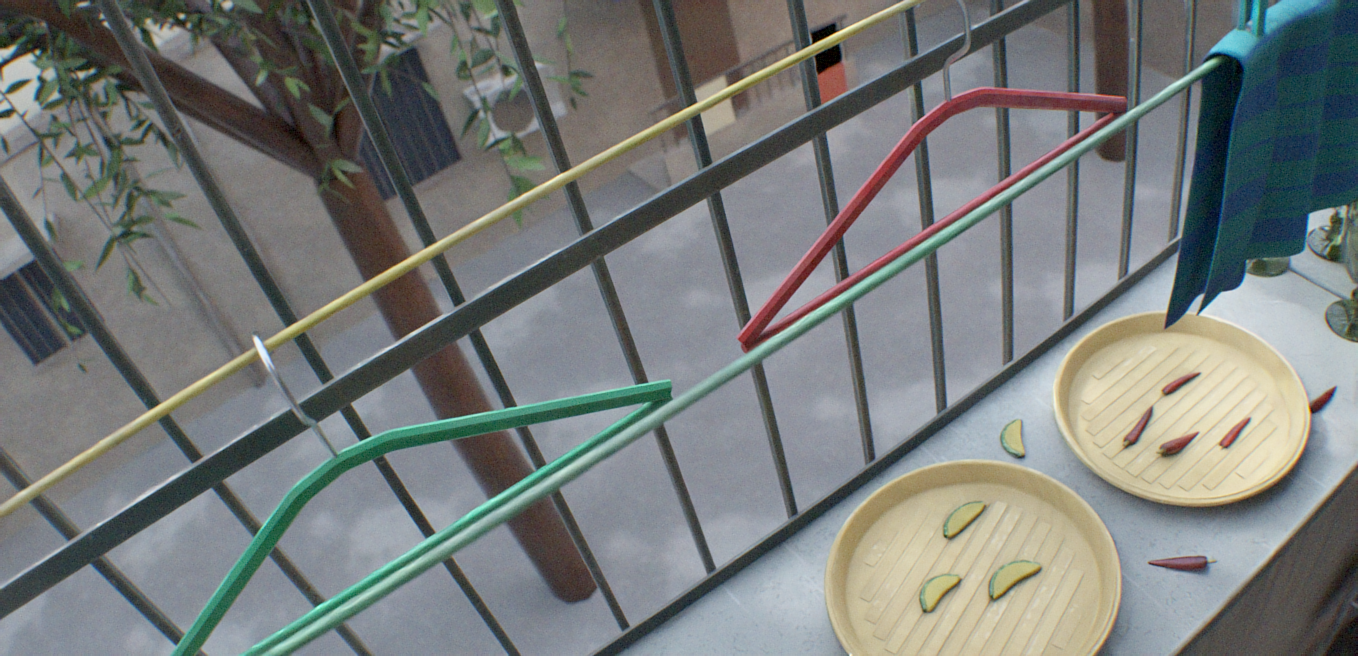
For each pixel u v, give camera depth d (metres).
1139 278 1.221
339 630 0.798
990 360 6.694
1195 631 0.869
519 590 6.205
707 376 7.236
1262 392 1.041
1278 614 1.164
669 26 0.681
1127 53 7.278
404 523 6.858
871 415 6.594
